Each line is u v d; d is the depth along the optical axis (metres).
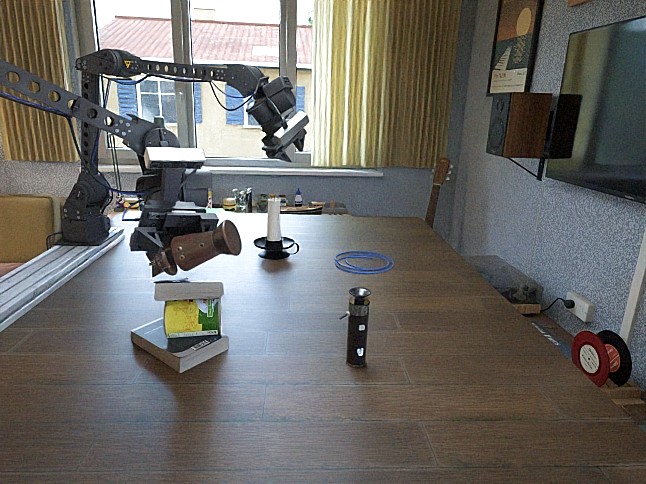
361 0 2.601
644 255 1.479
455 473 0.614
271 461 0.624
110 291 1.154
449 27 2.718
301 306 1.105
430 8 2.653
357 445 0.659
